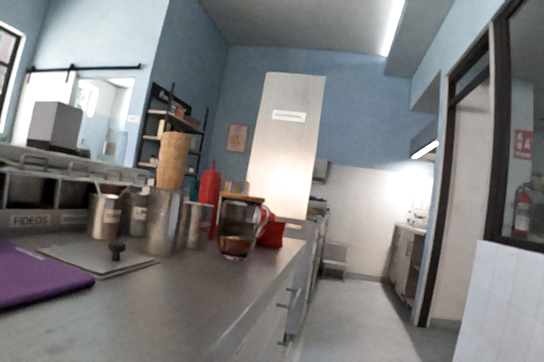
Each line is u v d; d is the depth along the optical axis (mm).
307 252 2150
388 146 4635
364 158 4691
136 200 680
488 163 1814
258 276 530
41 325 219
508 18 1654
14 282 258
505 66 1683
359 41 4437
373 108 4713
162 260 523
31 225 488
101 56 3427
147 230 558
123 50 3367
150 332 260
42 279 286
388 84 4692
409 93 4623
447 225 2797
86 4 3565
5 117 3463
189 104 4271
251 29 4592
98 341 222
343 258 4643
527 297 1160
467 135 2839
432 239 2815
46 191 571
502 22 1714
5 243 367
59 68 3502
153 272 444
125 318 276
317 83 2287
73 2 3621
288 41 4828
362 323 2757
